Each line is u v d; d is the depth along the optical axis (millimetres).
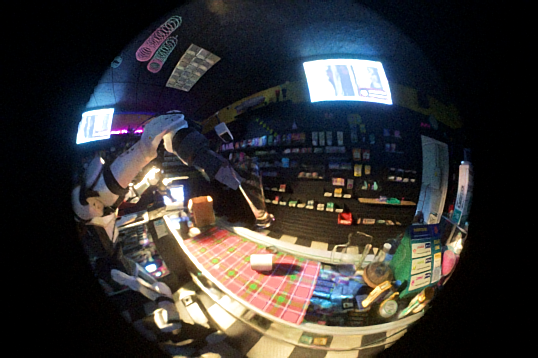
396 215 1050
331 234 1682
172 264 700
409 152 831
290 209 1989
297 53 869
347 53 608
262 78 1519
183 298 452
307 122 1619
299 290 269
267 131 1987
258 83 1662
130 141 1168
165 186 631
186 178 1033
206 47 562
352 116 1250
